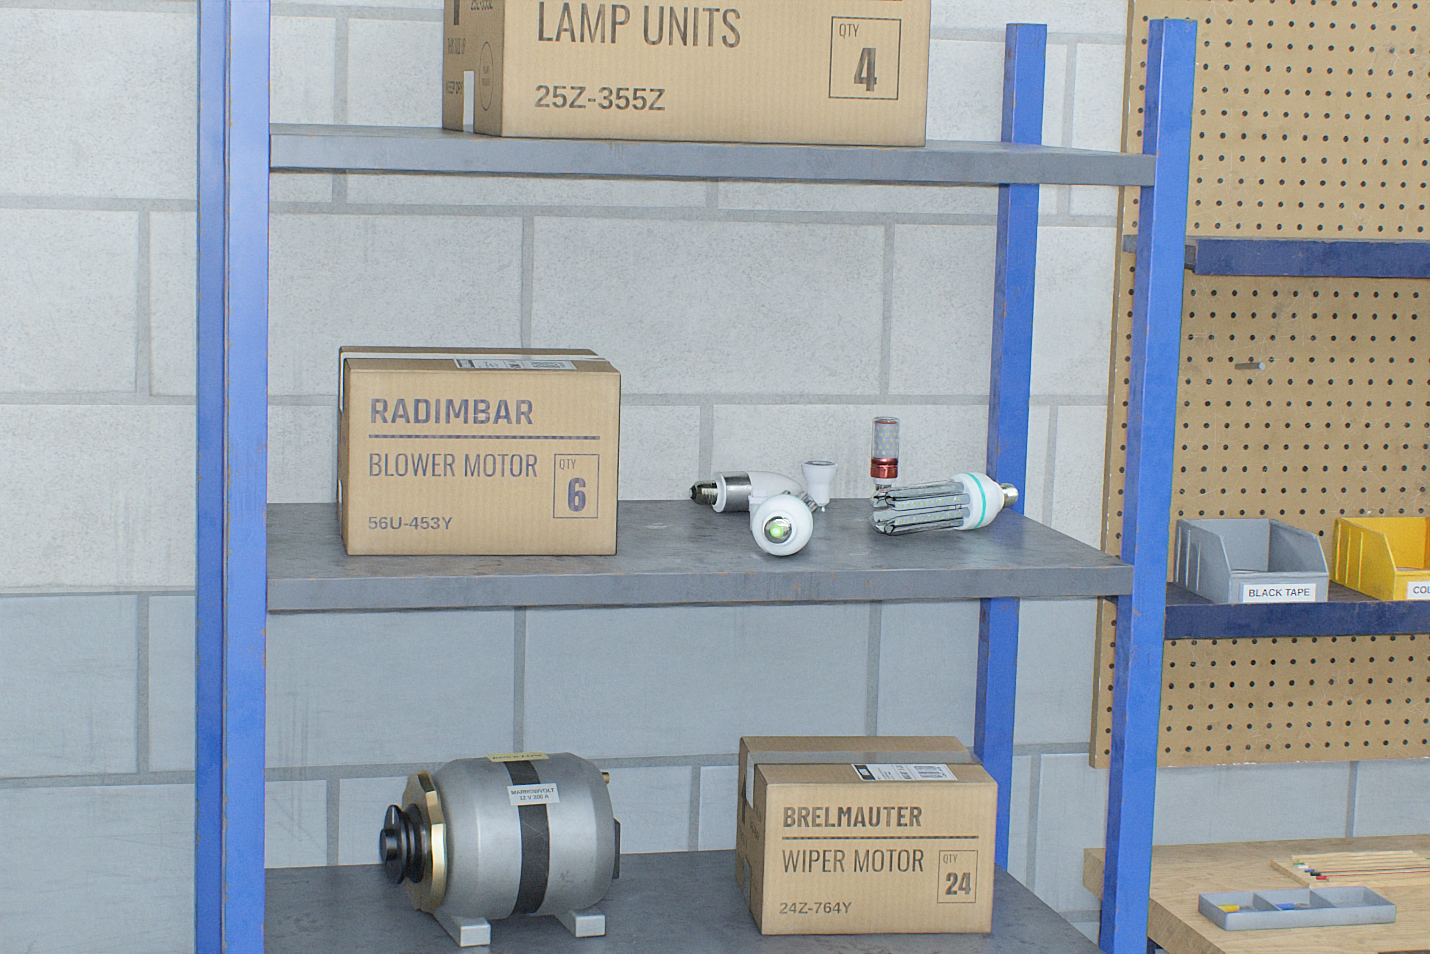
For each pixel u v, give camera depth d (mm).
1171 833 3264
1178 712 3218
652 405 3032
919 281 3085
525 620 3033
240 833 2530
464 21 2713
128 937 2975
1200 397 3166
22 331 2853
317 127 2734
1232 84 3119
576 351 2823
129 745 2943
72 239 2852
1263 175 3145
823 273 3055
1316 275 2957
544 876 2749
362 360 2671
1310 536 3093
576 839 2750
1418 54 3170
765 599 2620
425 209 2939
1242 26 3112
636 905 2893
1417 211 3199
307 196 2906
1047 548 2792
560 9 2553
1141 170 2649
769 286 3042
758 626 3099
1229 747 3241
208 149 2825
